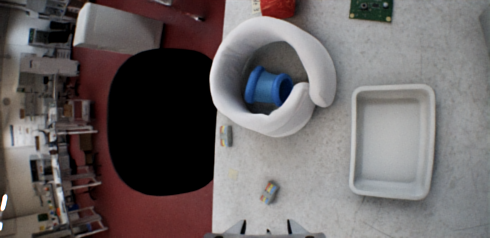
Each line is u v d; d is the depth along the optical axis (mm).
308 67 224
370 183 236
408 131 209
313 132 289
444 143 183
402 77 214
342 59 261
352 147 236
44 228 5269
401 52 213
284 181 317
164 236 2269
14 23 4796
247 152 360
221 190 400
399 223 211
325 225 275
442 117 185
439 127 187
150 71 500
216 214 411
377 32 229
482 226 142
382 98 229
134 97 472
